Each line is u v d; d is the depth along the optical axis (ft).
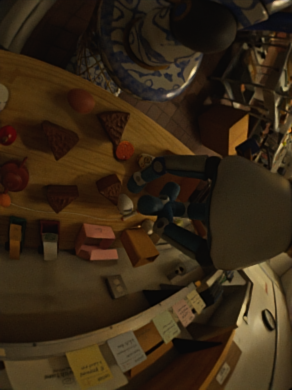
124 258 2.700
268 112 2.985
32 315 0.932
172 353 1.228
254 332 1.851
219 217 0.208
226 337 0.999
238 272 5.172
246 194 0.189
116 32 0.552
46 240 1.373
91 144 1.262
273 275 7.273
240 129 4.334
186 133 5.457
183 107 4.562
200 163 0.306
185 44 0.437
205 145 6.123
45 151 1.065
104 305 1.632
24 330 0.708
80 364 0.382
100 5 0.368
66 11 1.089
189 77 1.026
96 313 1.458
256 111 6.837
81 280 1.798
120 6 0.390
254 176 0.196
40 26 1.104
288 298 4.231
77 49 1.607
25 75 0.576
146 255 2.107
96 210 1.838
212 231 0.228
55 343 0.427
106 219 2.036
